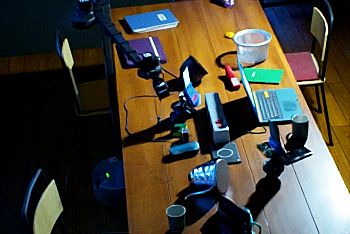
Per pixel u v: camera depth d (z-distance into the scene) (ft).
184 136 13.911
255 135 14.015
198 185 12.689
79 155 17.314
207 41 17.132
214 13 18.272
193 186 12.905
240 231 10.703
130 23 17.879
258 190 12.709
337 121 18.940
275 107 14.615
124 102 15.240
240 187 12.804
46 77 21.662
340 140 18.279
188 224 12.125
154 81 14.073
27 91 21.091
